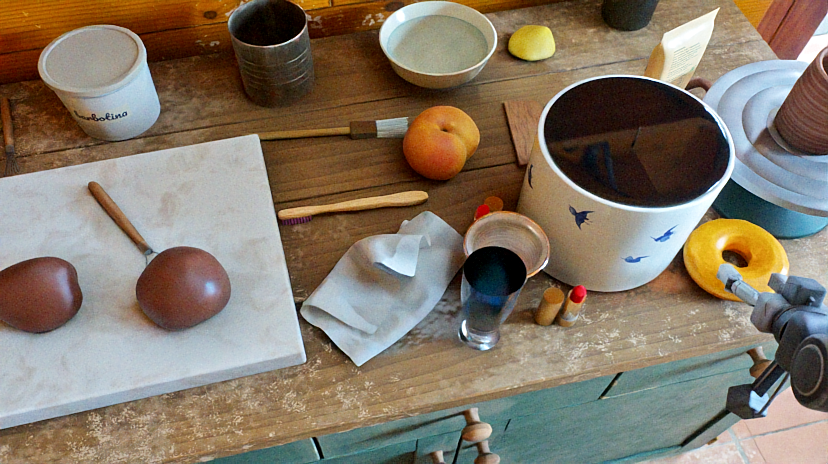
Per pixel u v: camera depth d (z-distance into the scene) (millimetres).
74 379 676
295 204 832
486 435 779
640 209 620
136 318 712
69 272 690
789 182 708
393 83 942
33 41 904
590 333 738
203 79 948
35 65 936
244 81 904
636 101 689
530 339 735
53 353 691
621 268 709
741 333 737
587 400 875
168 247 759
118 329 705
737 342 742
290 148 880
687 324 743
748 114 759
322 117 909
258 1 876
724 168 642
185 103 923
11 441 678
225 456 749
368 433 791
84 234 769
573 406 886
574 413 918
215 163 823
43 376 678
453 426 844
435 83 886
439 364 720
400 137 889
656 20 1010
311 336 738
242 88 938
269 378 712
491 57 969
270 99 905
